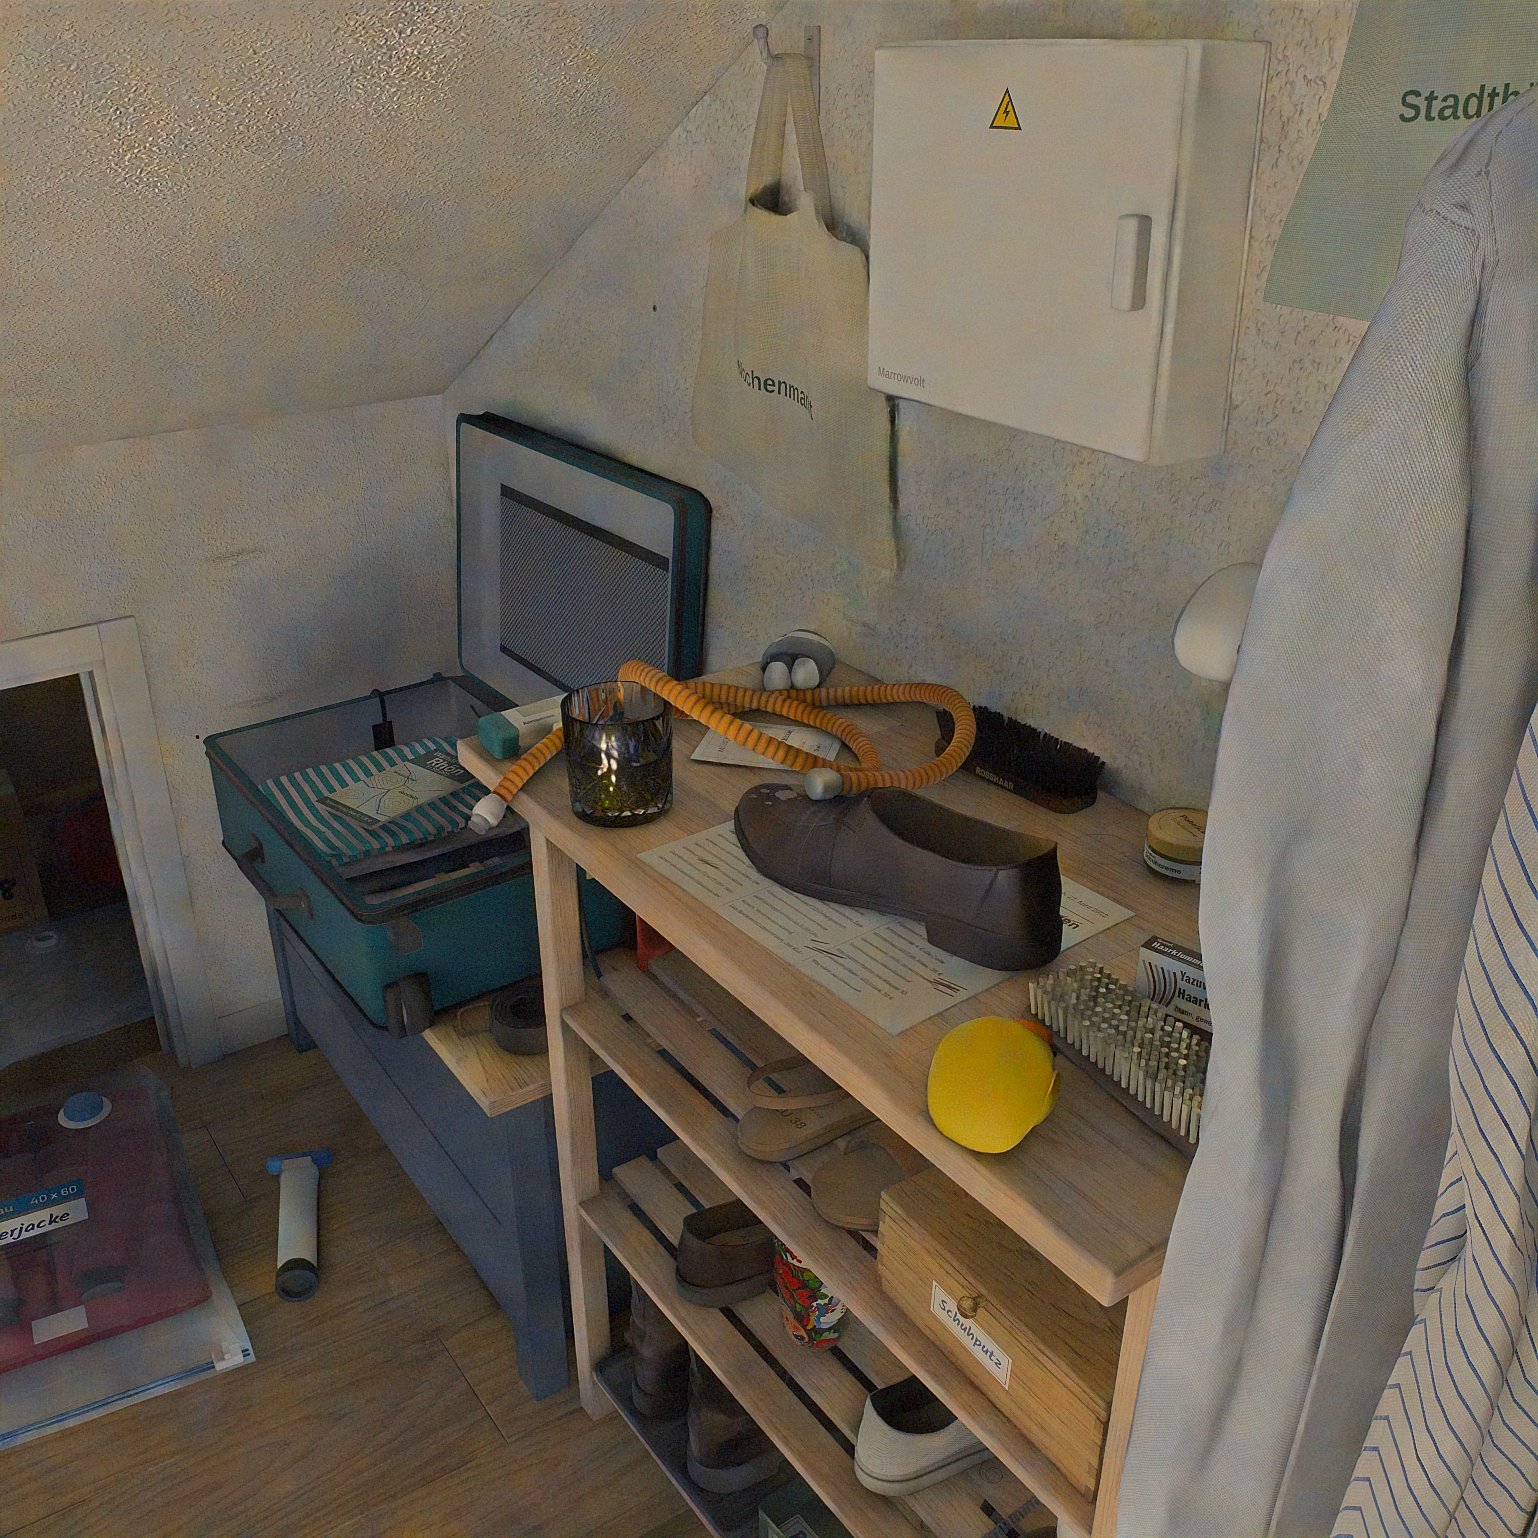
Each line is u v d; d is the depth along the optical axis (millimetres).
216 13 1058
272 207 1399
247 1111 2210
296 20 1100
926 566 1345
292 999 2295
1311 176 902
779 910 1047
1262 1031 453
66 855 2686
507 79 1291
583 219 1664
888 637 1419
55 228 1303
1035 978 971
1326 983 454
